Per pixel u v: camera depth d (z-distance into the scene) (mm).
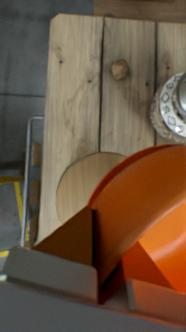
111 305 75
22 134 1234
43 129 1245
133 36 410
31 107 1249
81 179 221
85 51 401
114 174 123
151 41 412
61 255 72
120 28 410
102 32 407
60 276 62
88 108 394
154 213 71
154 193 78
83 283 63
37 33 1283
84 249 78
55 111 389
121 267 80
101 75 423
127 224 77
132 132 397
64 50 398
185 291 152
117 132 395
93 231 89
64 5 1308
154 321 52
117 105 398
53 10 1300
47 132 385
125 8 501
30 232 488
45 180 379
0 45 1261
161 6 509
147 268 84
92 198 126
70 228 84
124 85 402
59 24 401
